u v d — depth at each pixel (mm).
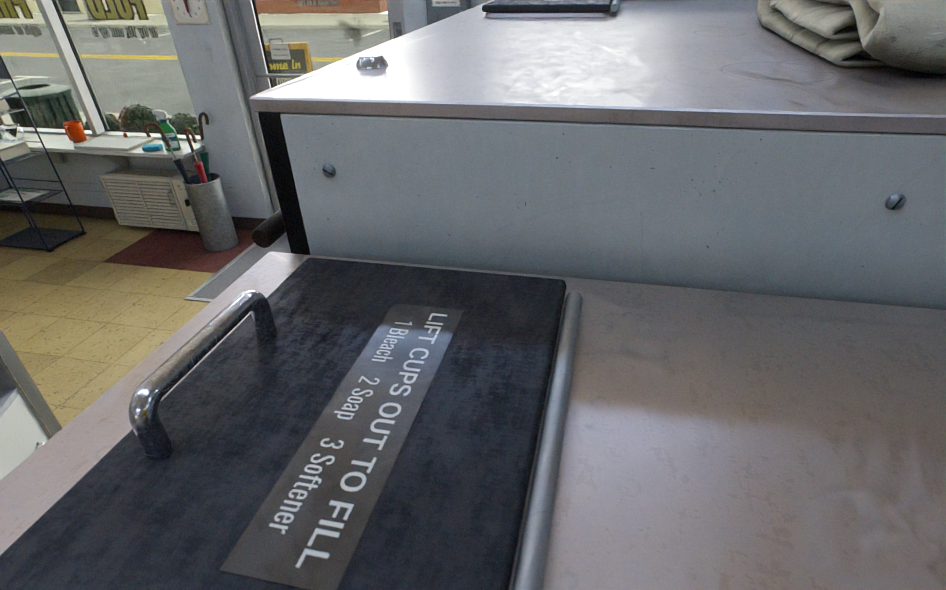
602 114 397
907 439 295
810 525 253
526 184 439
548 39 686
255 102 450
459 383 313
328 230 502
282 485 255
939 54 426
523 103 407
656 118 391
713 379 339
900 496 265
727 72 488
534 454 275
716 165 400
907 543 244
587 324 391
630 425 308
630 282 465
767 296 416
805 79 456
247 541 231
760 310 400
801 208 403
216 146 3738
